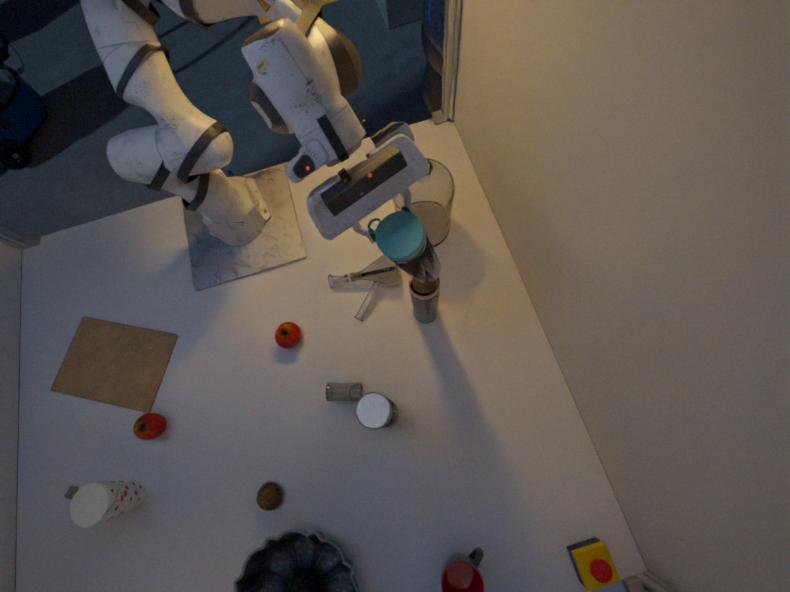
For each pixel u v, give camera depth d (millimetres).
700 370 511
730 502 531
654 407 639
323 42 596
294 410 1014
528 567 869
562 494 907
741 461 489
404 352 1038
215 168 872
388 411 784
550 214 792
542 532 887
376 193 621
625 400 724
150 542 946
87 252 1211
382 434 979
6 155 2278
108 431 1036
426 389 1004
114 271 1183
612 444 833
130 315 1134
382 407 787
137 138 818
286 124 587
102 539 956
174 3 604
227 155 860
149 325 1119
